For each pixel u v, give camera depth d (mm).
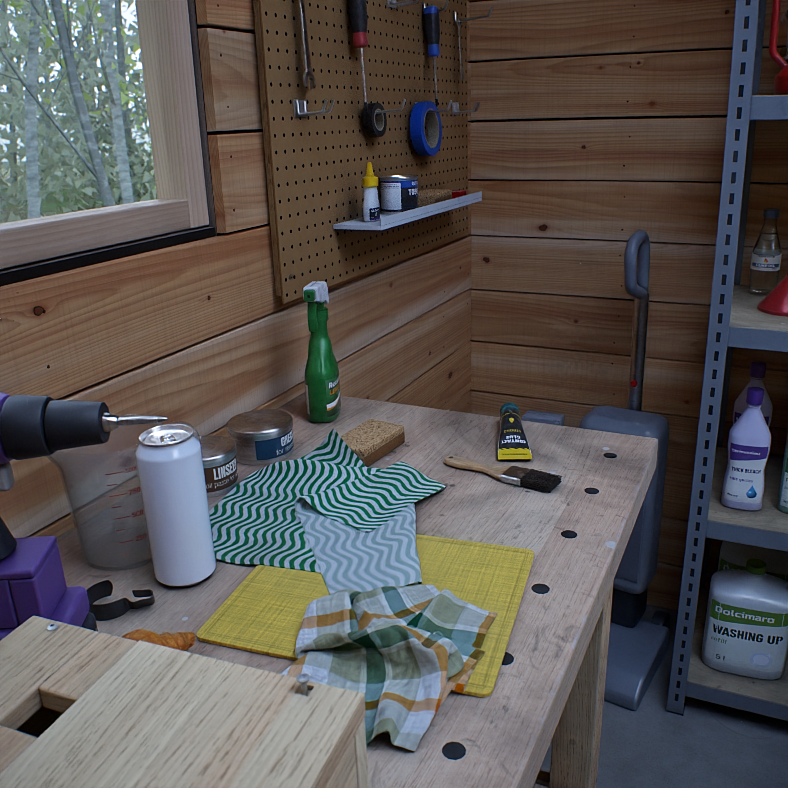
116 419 619
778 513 1634
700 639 1901
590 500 973
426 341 1901
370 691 654
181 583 807
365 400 1351
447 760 582
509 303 2114
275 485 1038
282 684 457
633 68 1796
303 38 1202
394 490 994
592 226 1951
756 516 1626
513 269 2079
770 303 1565
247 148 1184
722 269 1455
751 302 1660
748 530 1589
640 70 1791
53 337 896
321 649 694
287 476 1041
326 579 812
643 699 1850
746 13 1306
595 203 1930
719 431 1964
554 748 1286
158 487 770
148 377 1047
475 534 903
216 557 863
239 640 722
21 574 629
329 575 819
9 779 390
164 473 765
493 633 720
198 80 1101
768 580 1726
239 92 1151
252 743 412
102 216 977
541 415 2138
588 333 2043
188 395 1127
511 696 645
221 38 1099
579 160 1915
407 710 623
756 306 1625
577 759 1273
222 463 1008
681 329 1934
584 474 1044
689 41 1727
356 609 727
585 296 2033
